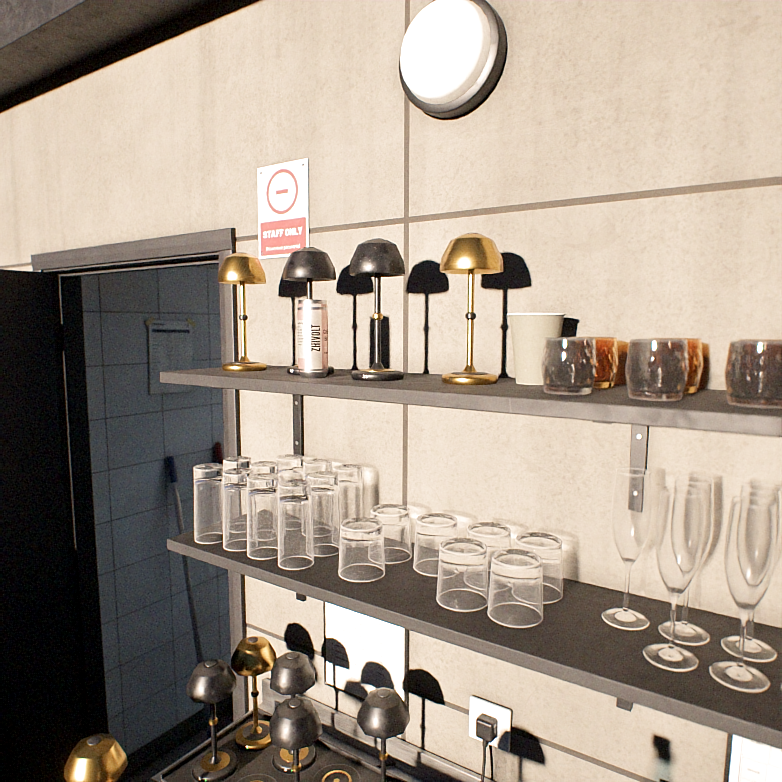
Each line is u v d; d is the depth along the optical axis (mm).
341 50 1199
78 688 2101
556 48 966
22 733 1911
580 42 944
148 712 2523
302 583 1021
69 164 1783
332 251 1259
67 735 2032
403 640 1243
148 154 1570
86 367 2208
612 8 913
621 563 987
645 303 929
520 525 1081
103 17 1448
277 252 1341
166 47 1492
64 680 2013
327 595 991
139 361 2386
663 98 887
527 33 990
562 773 1079
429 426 1168
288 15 1266
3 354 1797
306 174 1274
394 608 928
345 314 1256
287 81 1285
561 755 1077
